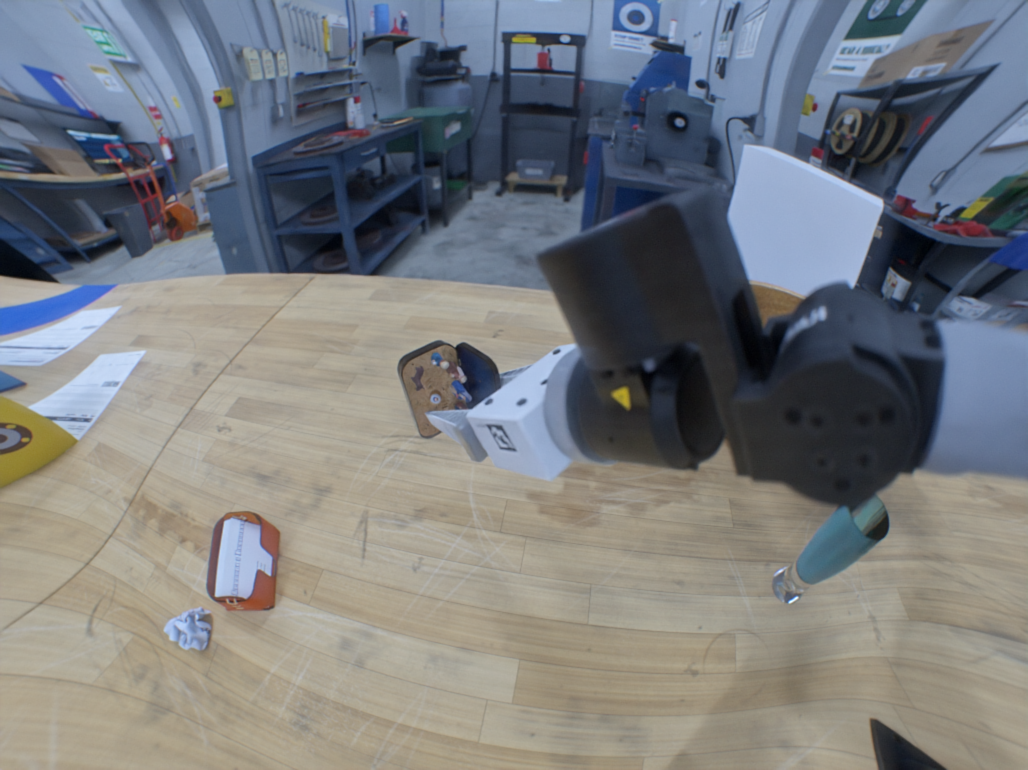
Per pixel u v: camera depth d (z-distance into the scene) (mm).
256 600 312
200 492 417
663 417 158
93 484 396
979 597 317
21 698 244
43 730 231
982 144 1939
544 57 2853
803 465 117
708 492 447
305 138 1980
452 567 381
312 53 1667
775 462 124
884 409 87
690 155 1818
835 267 832
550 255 146
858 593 336
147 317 727
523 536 407
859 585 343
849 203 709
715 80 1831
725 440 505
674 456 164
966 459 78
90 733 228
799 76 985
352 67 1997
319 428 502
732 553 391
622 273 136
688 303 128
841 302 115
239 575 327
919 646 283
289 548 381
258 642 304
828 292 127
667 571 379
